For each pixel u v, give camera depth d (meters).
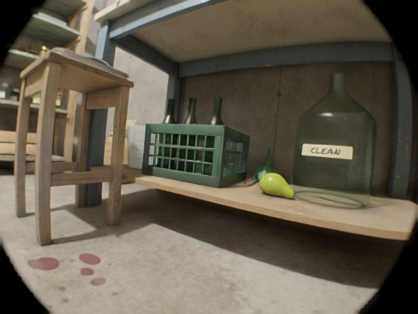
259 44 0.911
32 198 0.785
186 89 1.264
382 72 0.733
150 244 0.554
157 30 0.864
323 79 0.864
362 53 0.727
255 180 0.844
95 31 1.806
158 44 0.998
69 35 1.367
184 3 0.586
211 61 1.102
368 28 0.627
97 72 0.536
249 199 0.493
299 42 0.842
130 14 0.726
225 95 1.121
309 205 0.477
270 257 0.536
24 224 0.537
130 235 0.594
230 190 0.585
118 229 0.625
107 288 0.350
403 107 0.636
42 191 0.446
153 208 0.879
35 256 0.396
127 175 0.678
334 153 0.466
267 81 1.000
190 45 0.988
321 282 0.419
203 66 1.129
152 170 0.719
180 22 0.793
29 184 0.996
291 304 0.348
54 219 0.621
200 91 1.209
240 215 0.894
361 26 0.631
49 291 0.301
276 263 0.505
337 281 0.419
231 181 0.701
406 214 0.407
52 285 0.320
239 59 1.016
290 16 0.675
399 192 0.641
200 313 0.318
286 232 0.729
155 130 0.715
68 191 0.981
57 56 0.434
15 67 1.255
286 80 0.951
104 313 0.287
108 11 0.730
